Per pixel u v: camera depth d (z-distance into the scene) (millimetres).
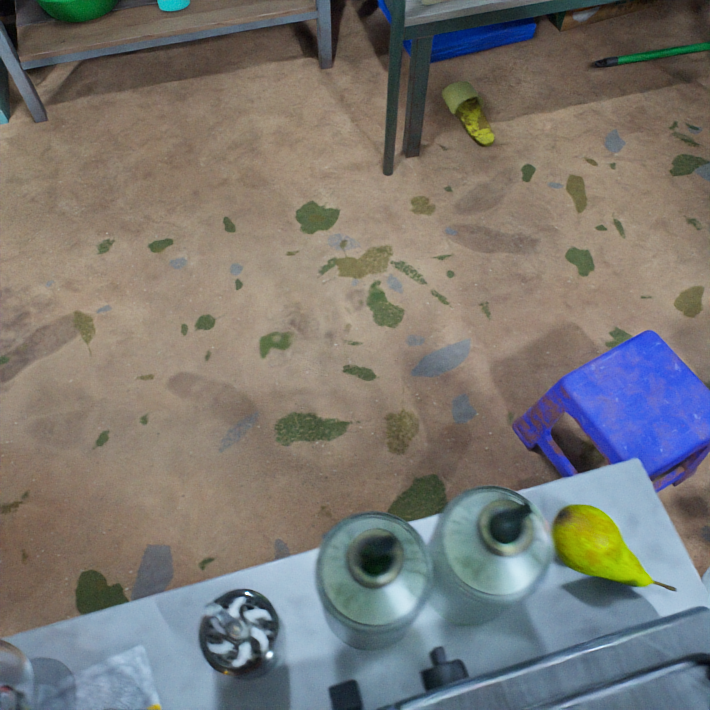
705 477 1449
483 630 578
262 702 551
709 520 1404
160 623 581
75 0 1748
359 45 2148
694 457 1330
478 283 1697
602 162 1900
